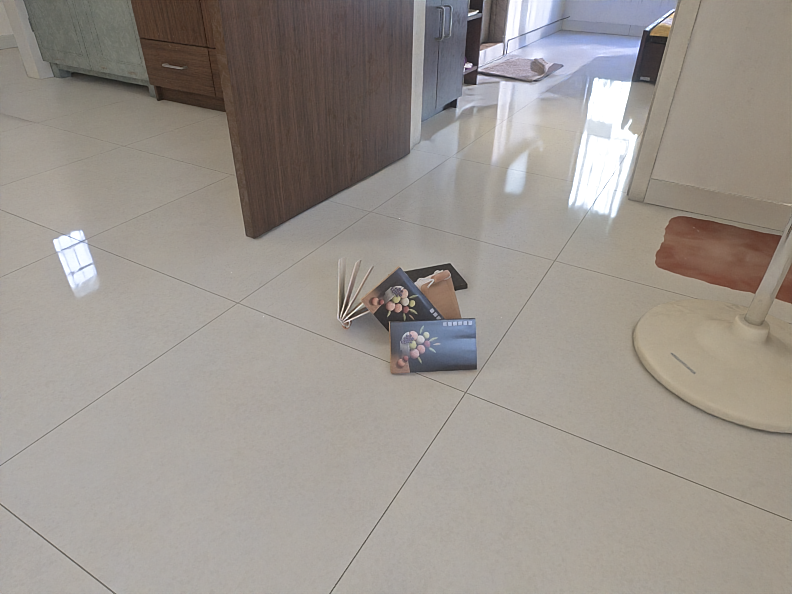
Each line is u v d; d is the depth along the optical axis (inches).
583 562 30.91
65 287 53.60
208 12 92.86
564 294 53.75
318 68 62.16
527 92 121.02
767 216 65.77
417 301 43.82
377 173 79.71
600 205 71.40
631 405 41.24
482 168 81.95
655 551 31.52
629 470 36.25
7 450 36.94
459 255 59.92
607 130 98.54
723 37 60.00
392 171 80.45
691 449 37.79
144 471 35.67
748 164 64.58
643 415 40.40
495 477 35.64
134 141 90.08
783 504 34.24
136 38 105.61
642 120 104.10
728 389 40.56
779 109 60.57
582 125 100.89
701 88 63.29
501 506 33.85
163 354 45.42
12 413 39.73
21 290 53.06
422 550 31.38
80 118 100.35
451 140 92.68
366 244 61.73
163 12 97.93
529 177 79.20
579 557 31.16
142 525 32.45
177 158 83.76
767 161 63.48
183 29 97.49
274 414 39.99
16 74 128.90
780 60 58.49
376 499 34.15
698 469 36.39
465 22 100.42
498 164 83.45
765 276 40.73
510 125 100.29
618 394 42.20
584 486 35.15
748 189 65.82
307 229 64.61
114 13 105.35
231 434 38.36
